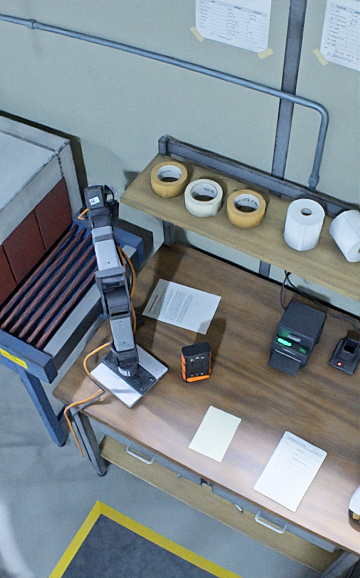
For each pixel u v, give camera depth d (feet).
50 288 7.662
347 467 5.943
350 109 5.112
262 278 7.566
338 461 5.986
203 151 6.475
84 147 7.495
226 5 4.966
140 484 8.719
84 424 7.278
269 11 4.798
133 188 6.176
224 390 6.507
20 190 6.620
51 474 8.842
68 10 5.909
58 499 8.616
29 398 9.584
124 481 8.753
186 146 6.301
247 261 7.490
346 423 6.221
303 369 6.614
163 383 6.582
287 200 6.359
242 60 5.328
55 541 8.255
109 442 8.354
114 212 6.456
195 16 5.218
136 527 8.334
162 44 5.656
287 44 4.946
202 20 5.210
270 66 5.220
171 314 7.093
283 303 7.127
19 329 7.322
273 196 6.046
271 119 5.668
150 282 7.372
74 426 9.285
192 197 5.854
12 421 9.358
